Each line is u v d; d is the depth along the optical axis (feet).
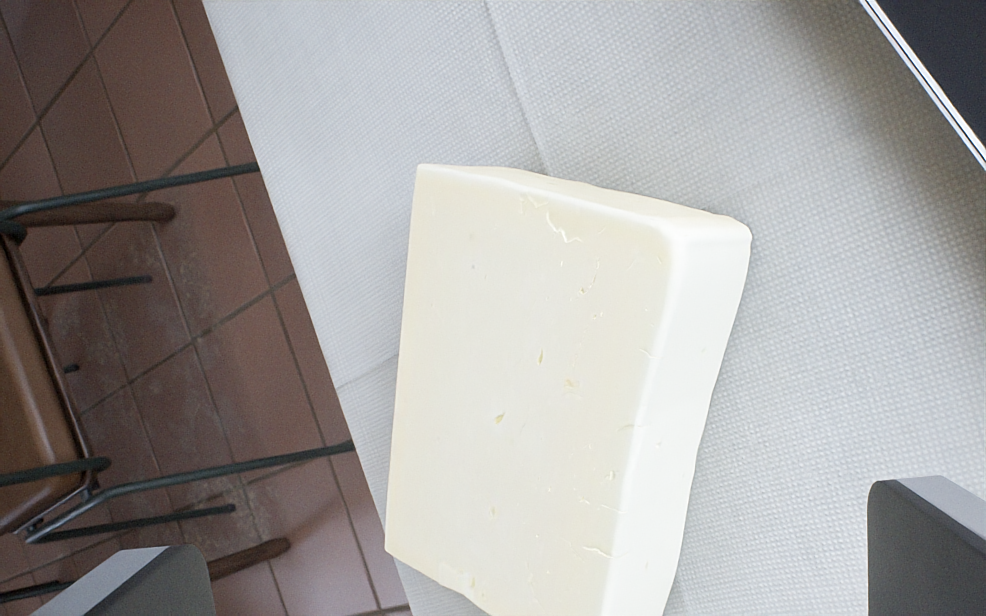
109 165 5.768
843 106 0.540
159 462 6.225
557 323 0.581
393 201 0.787
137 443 6.350
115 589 0.256
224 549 5.955
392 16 0.741
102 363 6.408
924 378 0.547
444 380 0.655
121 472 6.597
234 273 5.204
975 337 0.524
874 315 0.557
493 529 0.658
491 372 0.625
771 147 0.572
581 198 0.558
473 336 0.628
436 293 0.641
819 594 0.622
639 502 0.596
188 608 0.292
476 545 0.673
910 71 0.514
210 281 5.371
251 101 0.875
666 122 0.613
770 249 0.588
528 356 0.602
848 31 0.529
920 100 0.514
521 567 0.649
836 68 0.538
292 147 0.853
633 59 0.618
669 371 0.562
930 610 0.271
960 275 0.522
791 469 0.614
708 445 0.649
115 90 5.533
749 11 0.562
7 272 3.784
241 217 5.046
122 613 0.249
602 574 0.604
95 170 5.887
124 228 5.824
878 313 0.555
